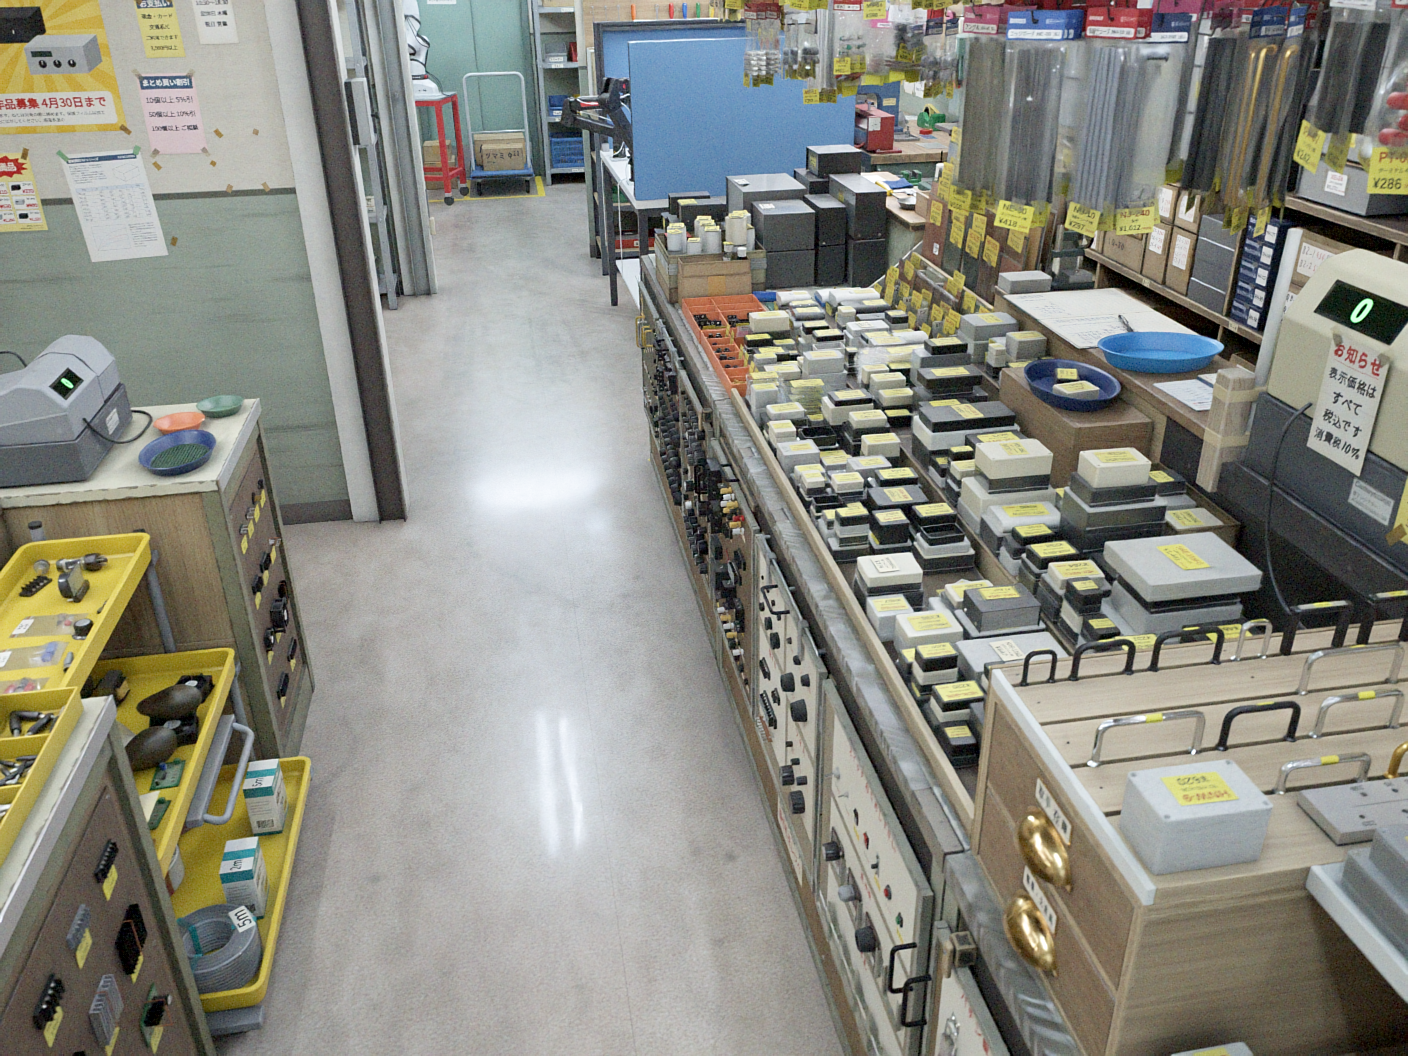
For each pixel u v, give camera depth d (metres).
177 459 2.290
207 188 3.293
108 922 1.522
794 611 1.962
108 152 3.209
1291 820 0.995
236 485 2.400
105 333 3.422
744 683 2.483
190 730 2.099
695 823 2.469
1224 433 1.634
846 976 1.823
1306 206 2.612
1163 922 0.947
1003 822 1.218
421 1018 2.034
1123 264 3.443
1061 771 1.063
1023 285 2.494
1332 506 1.457
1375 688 1.165
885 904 1.556
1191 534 1.586
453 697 2.899
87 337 2.389
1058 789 1.073
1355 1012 1.044
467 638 3.144
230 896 2.060
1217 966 0.983
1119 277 3.591
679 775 2.612
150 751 2.014
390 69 5.732
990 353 2.344
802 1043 1.974
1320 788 1.008
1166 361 2.013
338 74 3.171
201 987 1.919
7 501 2.161
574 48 8.942
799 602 1.985
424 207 6.052
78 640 1.920
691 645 3.093
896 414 2.300
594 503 3.887
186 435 2.368
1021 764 1.156
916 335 2.643
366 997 2.077
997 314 2.470
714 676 2.961
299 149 3.261
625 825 2.467
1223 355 3.006
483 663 3.033
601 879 2.327
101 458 2.287
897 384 2.372
